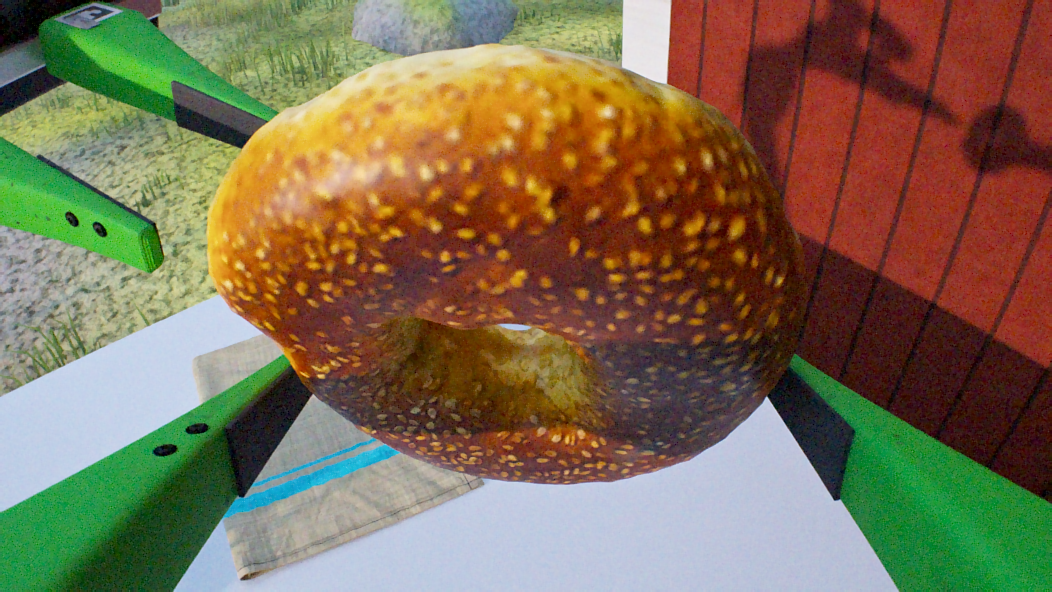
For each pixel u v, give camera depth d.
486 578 0.422
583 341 0.093
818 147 0.860
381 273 0.082
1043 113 0.570
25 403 0.573
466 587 0.417
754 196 0.079
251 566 0.421
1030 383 0.696
